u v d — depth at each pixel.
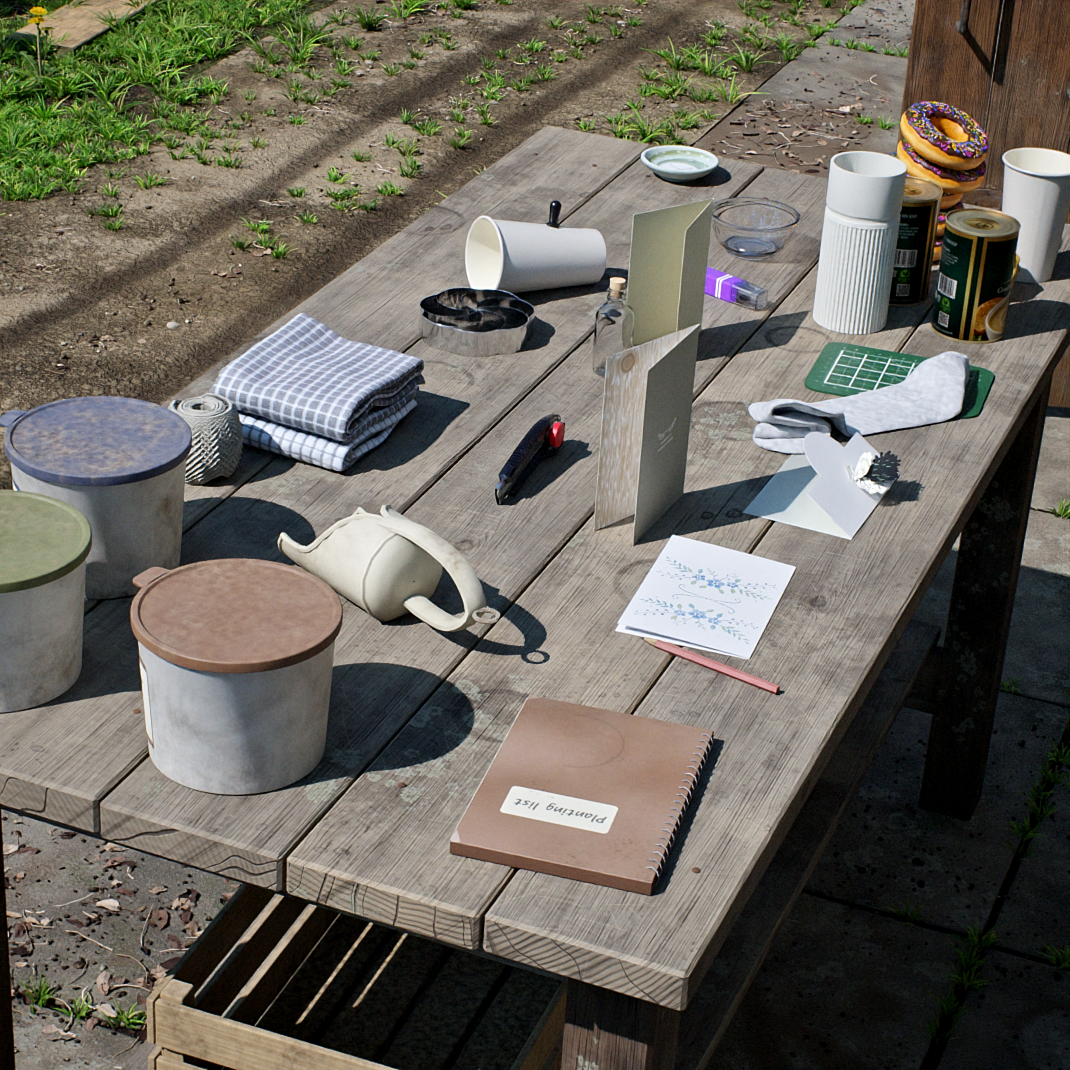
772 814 1.805
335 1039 2.363
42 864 3.001
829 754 1.926
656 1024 1.772
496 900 1.697
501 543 2.156
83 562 1.870
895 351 2.591
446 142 5.485
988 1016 2.845
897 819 3.194
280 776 1.790
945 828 3.182
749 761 1.867
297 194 5.126
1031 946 2.969
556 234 2.643
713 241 2.843
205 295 4.632
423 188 5.234
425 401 2.408
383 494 2.226
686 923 1.682
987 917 3.019
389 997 2.424
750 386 2.485
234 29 6.156
